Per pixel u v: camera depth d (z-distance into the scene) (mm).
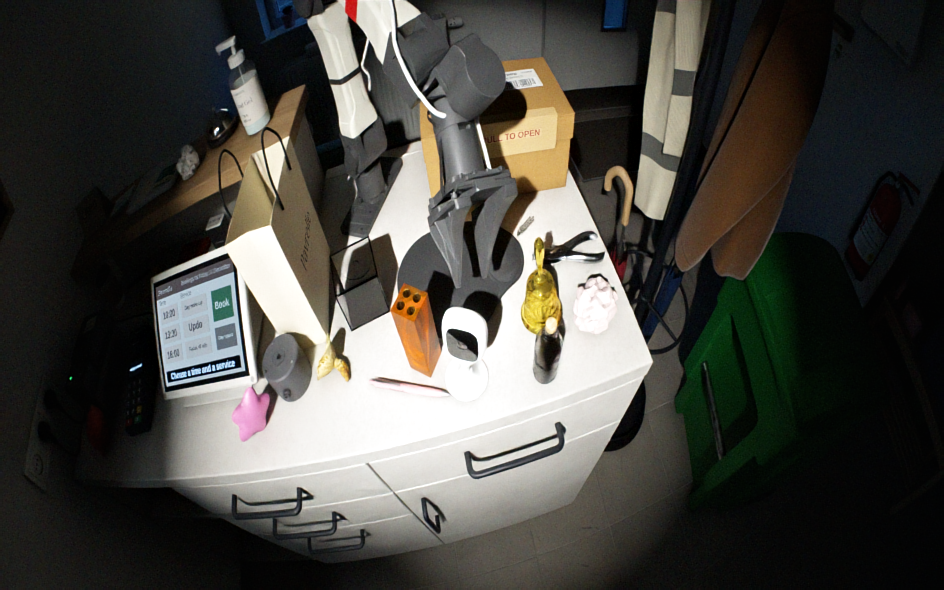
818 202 1337
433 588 1133
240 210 450
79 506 388
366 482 568
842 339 601
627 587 1085
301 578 1126
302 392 524
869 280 1041
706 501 1084
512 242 651
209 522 939
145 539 617
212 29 1289
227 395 519
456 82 388
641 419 1405
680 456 1309
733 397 1012
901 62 604
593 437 700
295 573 1134
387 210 730
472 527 1018
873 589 731
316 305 545
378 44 422
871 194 914
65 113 422
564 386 521
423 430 498
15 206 252
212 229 672
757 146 513
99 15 495
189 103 1140
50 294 398
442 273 631
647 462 1316
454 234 441
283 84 1841
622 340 553
